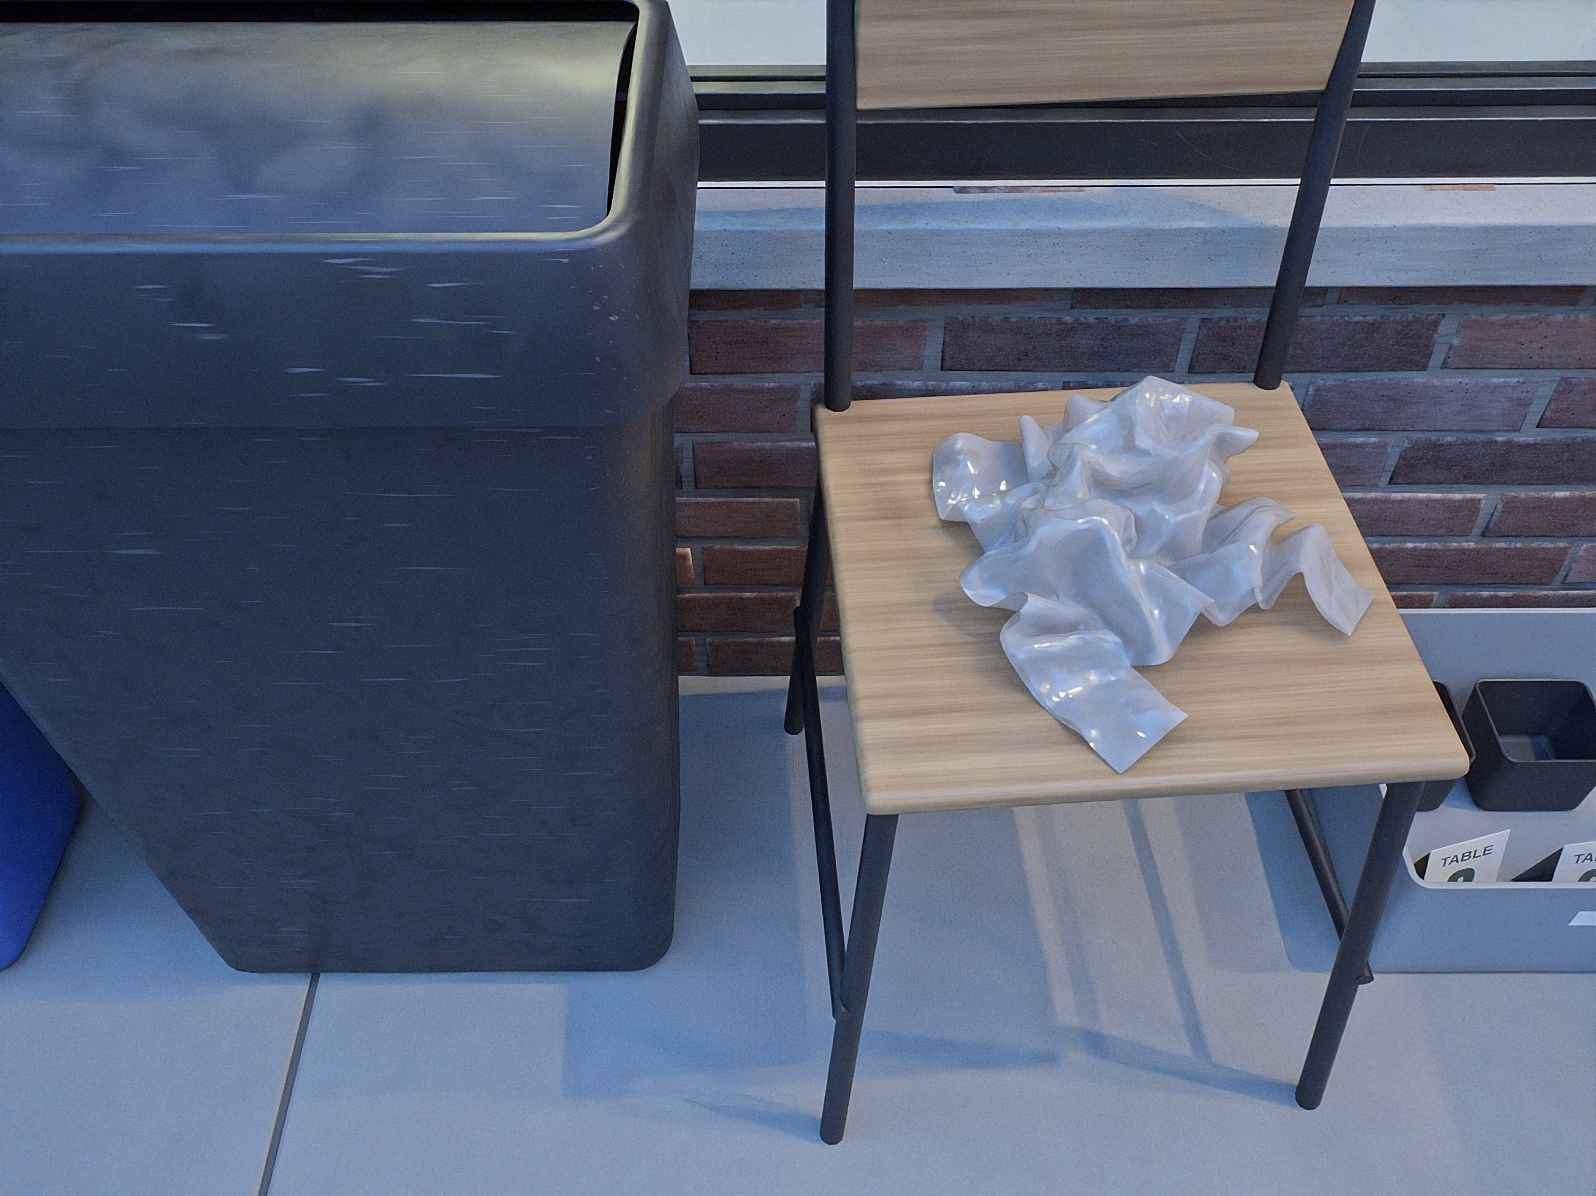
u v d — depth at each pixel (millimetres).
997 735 896
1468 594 1430
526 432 761
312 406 721
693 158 848
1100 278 1102
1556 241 1079
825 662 1504
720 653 1492
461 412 724
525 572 848
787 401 1244
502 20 878
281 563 841
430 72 750
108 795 1038
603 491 797
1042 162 1094
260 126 726
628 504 815
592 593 863
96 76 748
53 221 701
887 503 1037
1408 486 1322
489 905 1169
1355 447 1284
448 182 709
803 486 1316
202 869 1121
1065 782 872
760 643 1481
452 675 927
